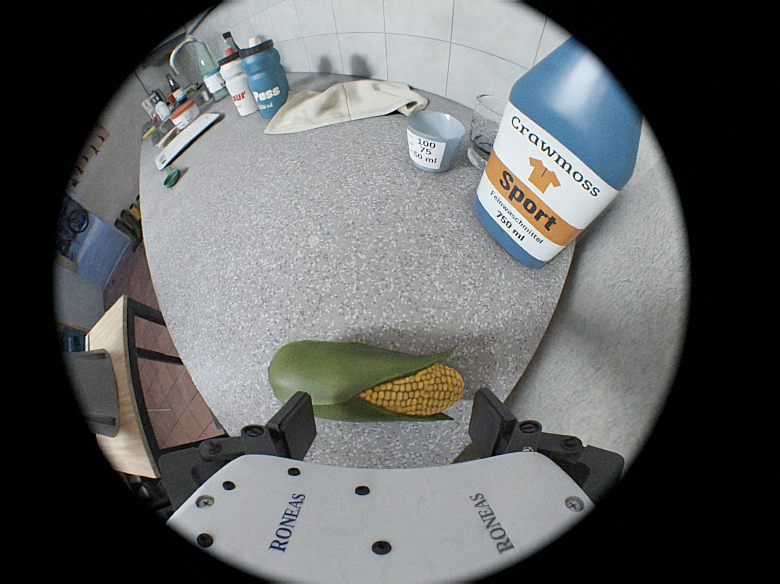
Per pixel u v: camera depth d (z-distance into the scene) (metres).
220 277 0.232
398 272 0.219
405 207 0.244
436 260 0.221
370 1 0.186
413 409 0.131
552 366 0.229
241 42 0.417
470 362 0.186
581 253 0.319
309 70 0.469
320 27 0.292
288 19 0.281
